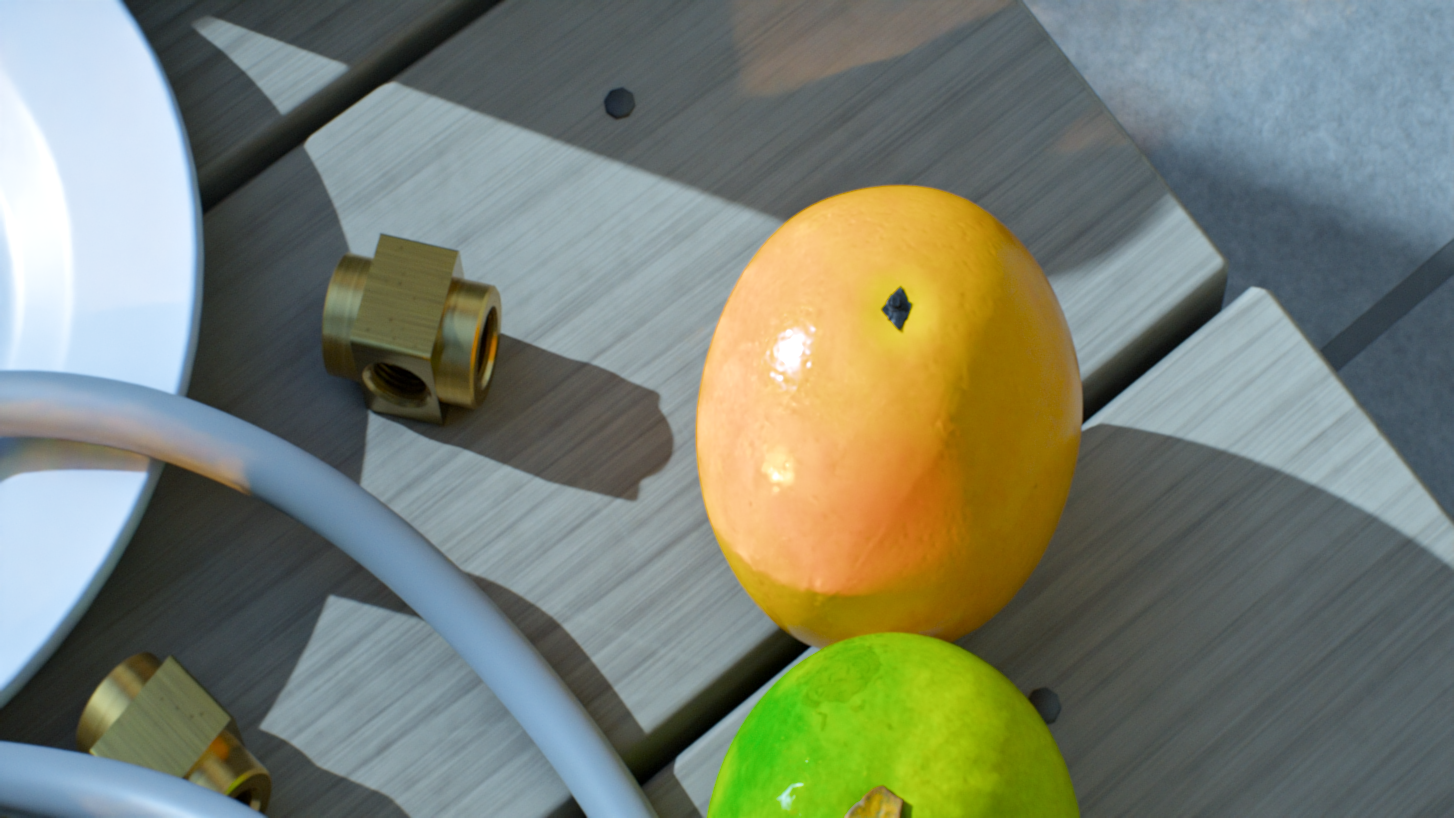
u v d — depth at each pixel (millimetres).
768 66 600
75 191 572
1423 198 1467
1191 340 572
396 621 548
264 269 583
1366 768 530
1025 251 512
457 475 561
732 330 505
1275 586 546
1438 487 1396
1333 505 553
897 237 496
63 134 578
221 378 572
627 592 549
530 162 592
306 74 603
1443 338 1431
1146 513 554
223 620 549
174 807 469
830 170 589
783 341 492
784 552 495
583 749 523
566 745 524
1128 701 537
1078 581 548
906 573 492
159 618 550
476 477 561
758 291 503
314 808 532
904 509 486
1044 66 599
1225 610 544
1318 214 1464
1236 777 530
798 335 491
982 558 495
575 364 571
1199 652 541
